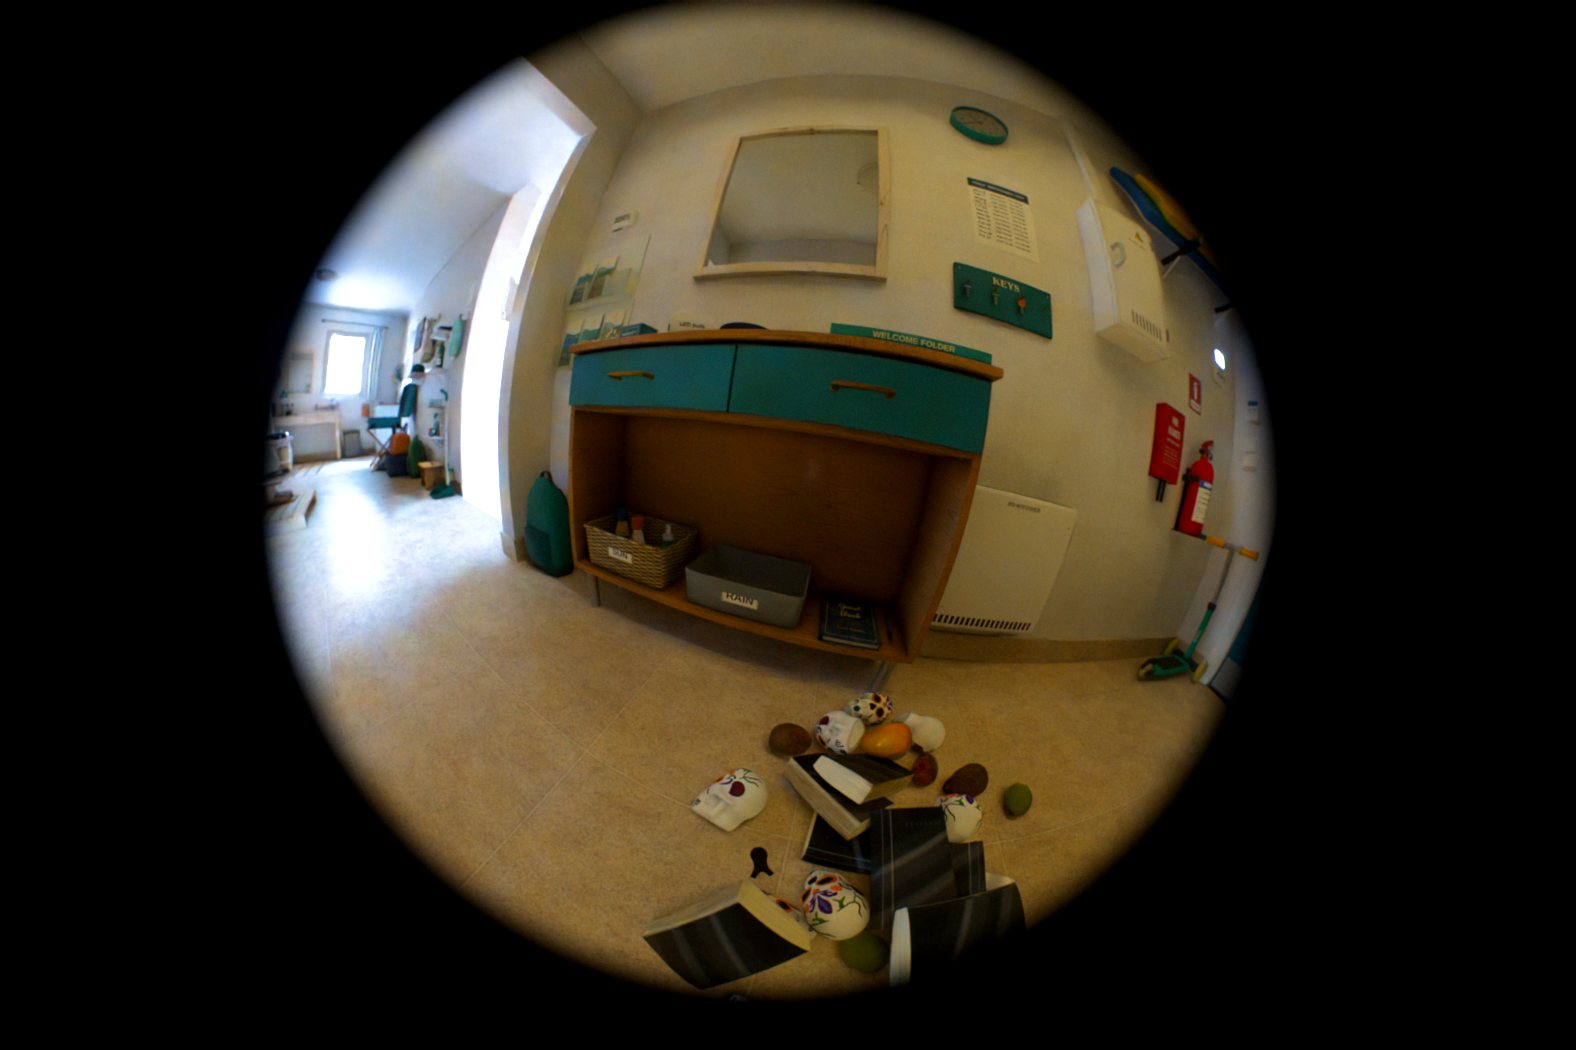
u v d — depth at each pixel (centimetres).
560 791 24.0
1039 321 49.0
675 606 64.8
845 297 63.9
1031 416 56.5
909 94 34.0
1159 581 45.0
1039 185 34.4
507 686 39.2
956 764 36.7
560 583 84.6
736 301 71.0
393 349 181.4
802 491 74.4
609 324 80.6
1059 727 37.1
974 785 27.2
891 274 59.2
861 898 11.7
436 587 55.0
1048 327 48.4
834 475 71.6
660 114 56.8
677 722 46.6
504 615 59.4
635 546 66.2
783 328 69.6
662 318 77.2
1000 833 18.5
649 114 57.4
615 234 75.2
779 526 77.6
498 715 31.7
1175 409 33.0
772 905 10.8
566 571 89.5
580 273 81.1
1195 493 31.0
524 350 74.6
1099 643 55.8
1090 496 53.8
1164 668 31.9
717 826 26.4
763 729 48.5
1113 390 45.3
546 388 90.0
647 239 72.1
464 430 129.8
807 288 65.7
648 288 76.4
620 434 83.0
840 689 62.0
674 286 74.3
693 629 79.3
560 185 55.2
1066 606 60.3
